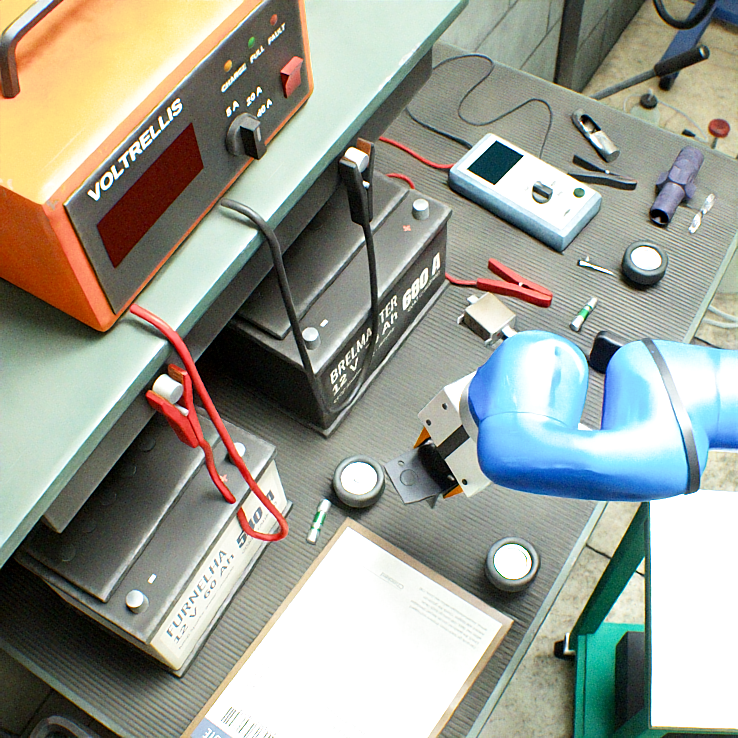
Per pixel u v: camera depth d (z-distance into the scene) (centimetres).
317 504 113.6
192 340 77.7
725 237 131.5
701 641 107.5
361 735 99.4
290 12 73.3
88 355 72.0
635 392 69.9
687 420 67.7
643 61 271.1
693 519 115.3
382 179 115.8
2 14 68.5
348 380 114.4
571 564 109.1
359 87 85.4
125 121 62.2
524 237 132.5
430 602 106.6
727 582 111.0
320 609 106.7
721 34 277.1
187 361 74.4
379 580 108.1
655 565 112.5
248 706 101.3
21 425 69.1
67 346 72.5
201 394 78.9
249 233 77.3
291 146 82.0
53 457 67.7
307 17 90.8
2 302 74.9
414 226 113.5
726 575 111.4
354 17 90.6
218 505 96.4
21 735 139.0
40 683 137.5
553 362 71.8
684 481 68.4
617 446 68.0
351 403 119.0
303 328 106.8
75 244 63.1
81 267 64.9
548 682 183.9
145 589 92.1
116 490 96.3
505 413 71.3
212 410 81.3
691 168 132.9
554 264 130.0
